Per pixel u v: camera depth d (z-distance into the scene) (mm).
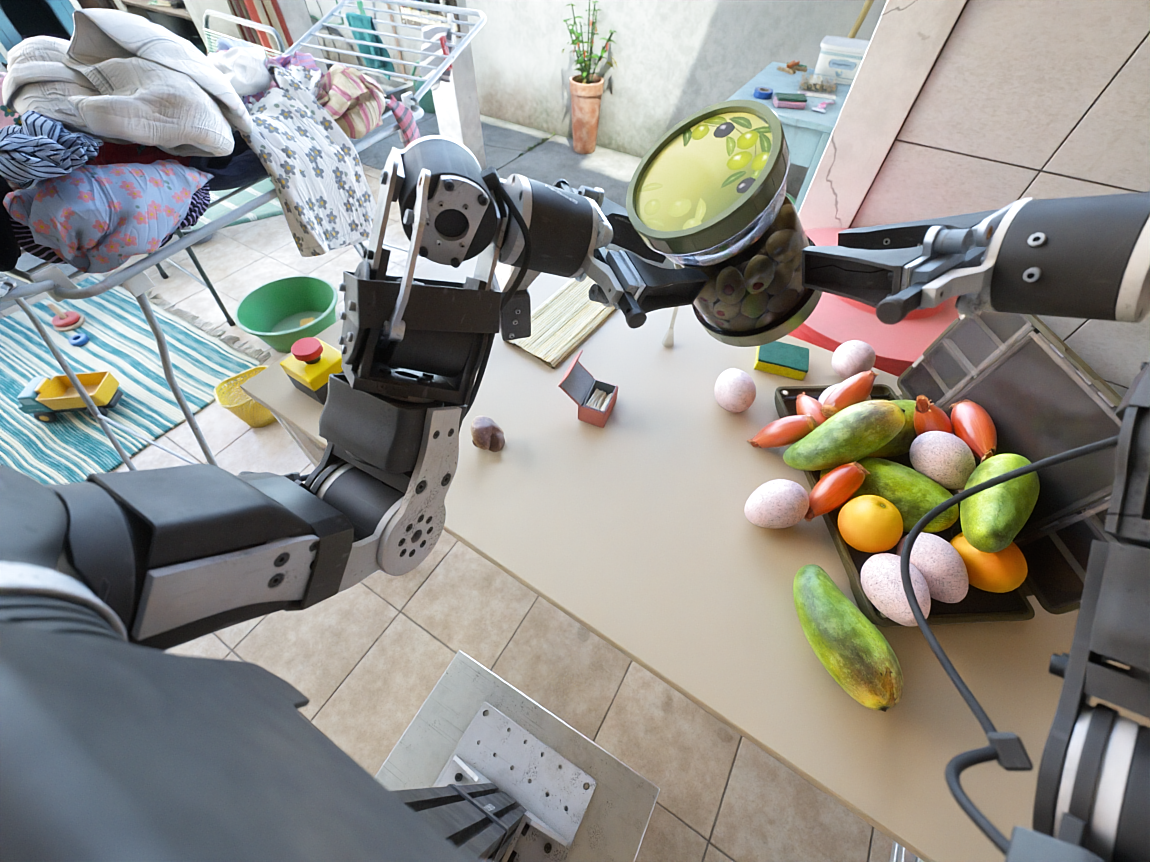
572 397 656
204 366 1785
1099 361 1264
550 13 2769
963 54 1019
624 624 510
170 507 192
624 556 558
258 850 68
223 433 1599
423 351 282
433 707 709
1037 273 216
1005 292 232
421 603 1259
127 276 712
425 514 315
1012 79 1006
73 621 123
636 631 505
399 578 1300
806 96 1568
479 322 287
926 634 229
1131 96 938
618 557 557
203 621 208
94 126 682
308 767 114
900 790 424
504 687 728
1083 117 992
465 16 1928
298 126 915
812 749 442
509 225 299
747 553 563
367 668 1158
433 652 1184
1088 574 187
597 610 518
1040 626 517
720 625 511
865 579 500
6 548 134
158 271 2172
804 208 1384
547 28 2834
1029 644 505
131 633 182
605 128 3061
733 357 778
